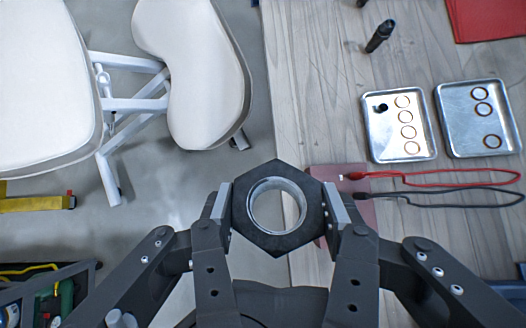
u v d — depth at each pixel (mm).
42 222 1507
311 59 482
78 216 1475
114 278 97
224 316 71
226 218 132
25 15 697
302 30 495
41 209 1345
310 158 451
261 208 1311
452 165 412
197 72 896
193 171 1406
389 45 462
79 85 665
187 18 917
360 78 461
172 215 1382
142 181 1446
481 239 388
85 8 1734
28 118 616
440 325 87
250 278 1261
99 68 919
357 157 438
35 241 1493
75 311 86
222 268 89
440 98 418
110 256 1401
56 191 1527
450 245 394
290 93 477
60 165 665
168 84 1105
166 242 112
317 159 449
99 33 1677
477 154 395
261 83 1428
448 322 79
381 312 393
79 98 653
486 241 387
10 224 1541
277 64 492
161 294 111
